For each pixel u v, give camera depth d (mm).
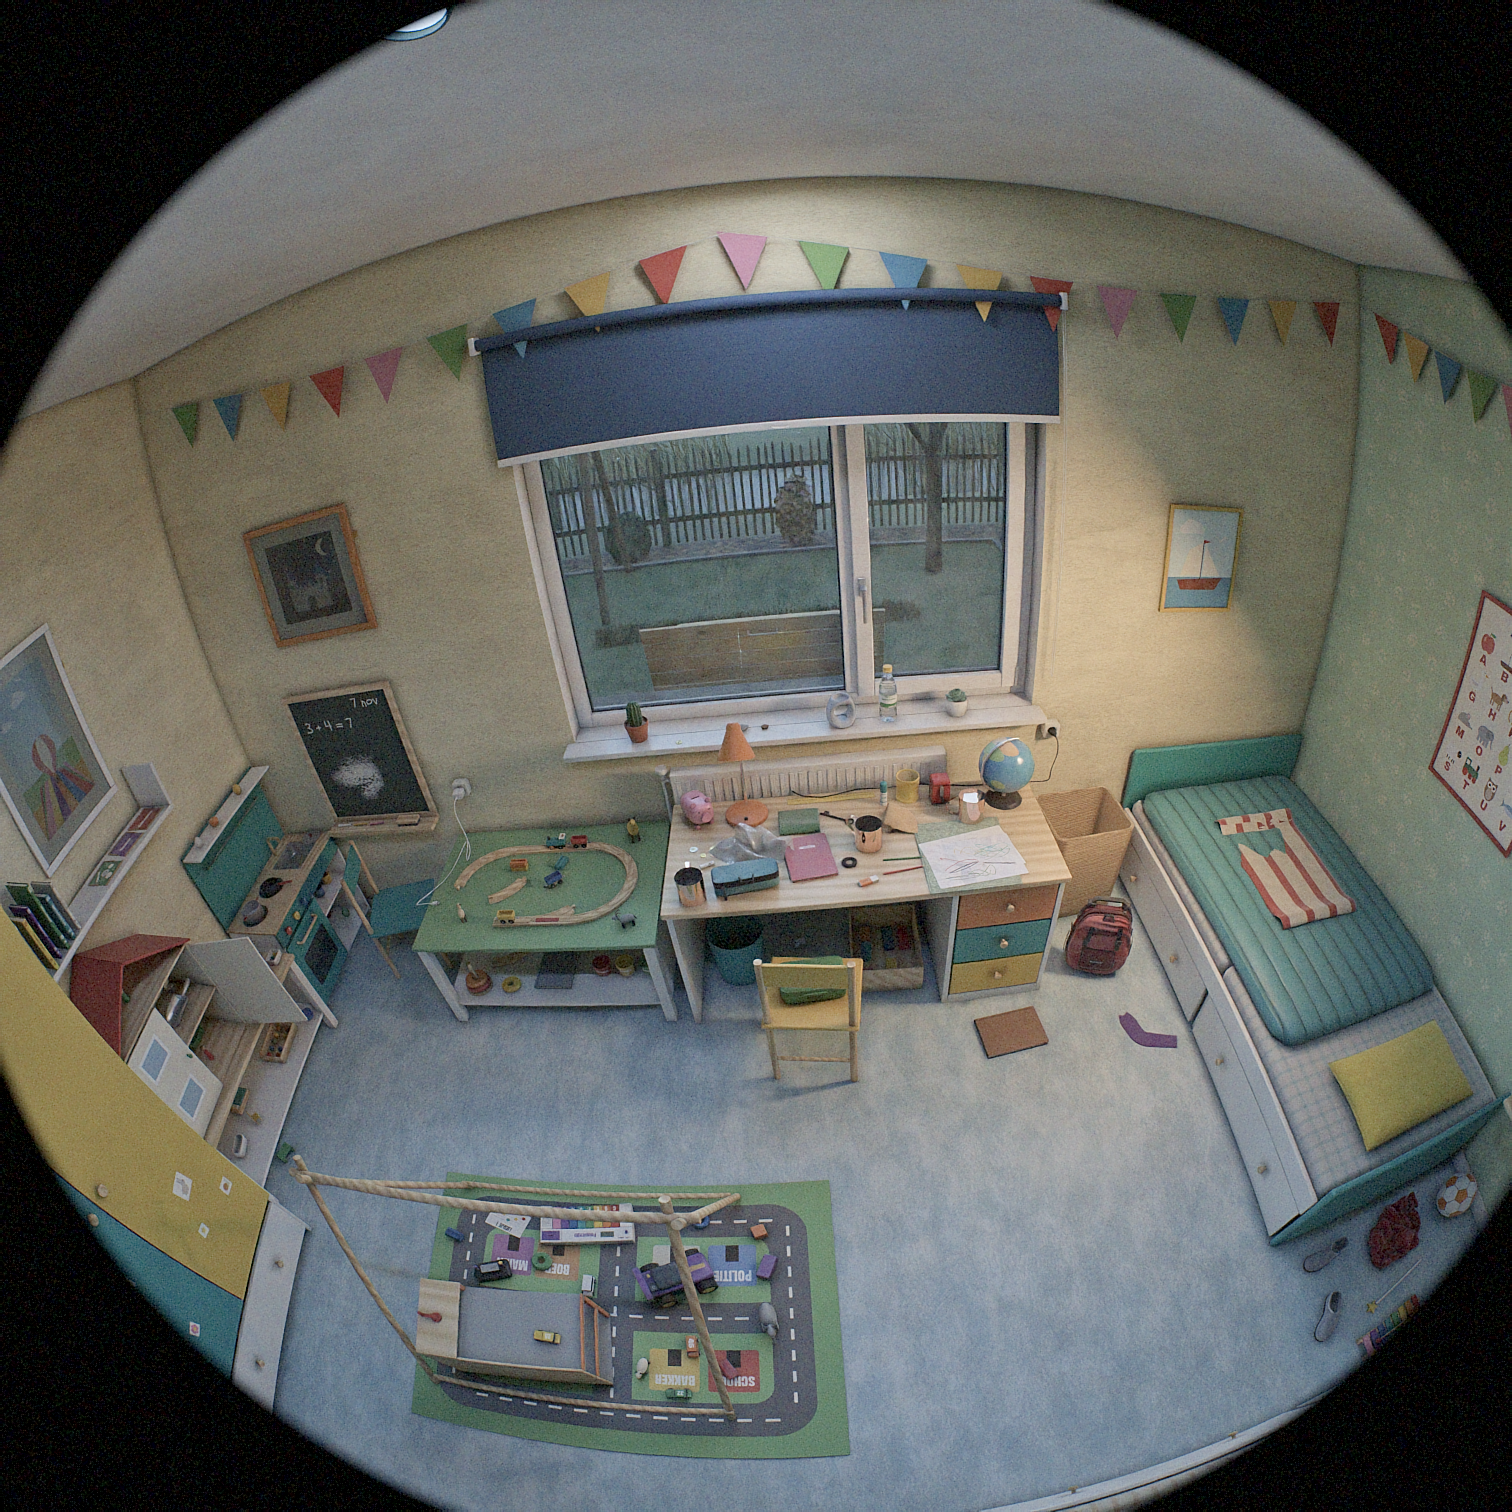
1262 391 2063
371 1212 1975
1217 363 2021
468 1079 2508
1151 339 1994
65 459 1483
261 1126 2107
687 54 666
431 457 2164
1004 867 2402
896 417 2160
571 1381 1498
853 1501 1172
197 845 2295
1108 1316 1579
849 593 2635
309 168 706
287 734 2736
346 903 3254
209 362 1806
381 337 1895
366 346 1905
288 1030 2502
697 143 1213
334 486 2175
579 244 1803
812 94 909
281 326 1797
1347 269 1710
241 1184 1585
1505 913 1576
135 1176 1142
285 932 2549
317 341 1859
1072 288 1911
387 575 2389
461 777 2897
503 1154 2237
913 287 1902
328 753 2770
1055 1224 1894
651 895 2669
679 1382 1541
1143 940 2835
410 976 2951
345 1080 2463
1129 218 1741
